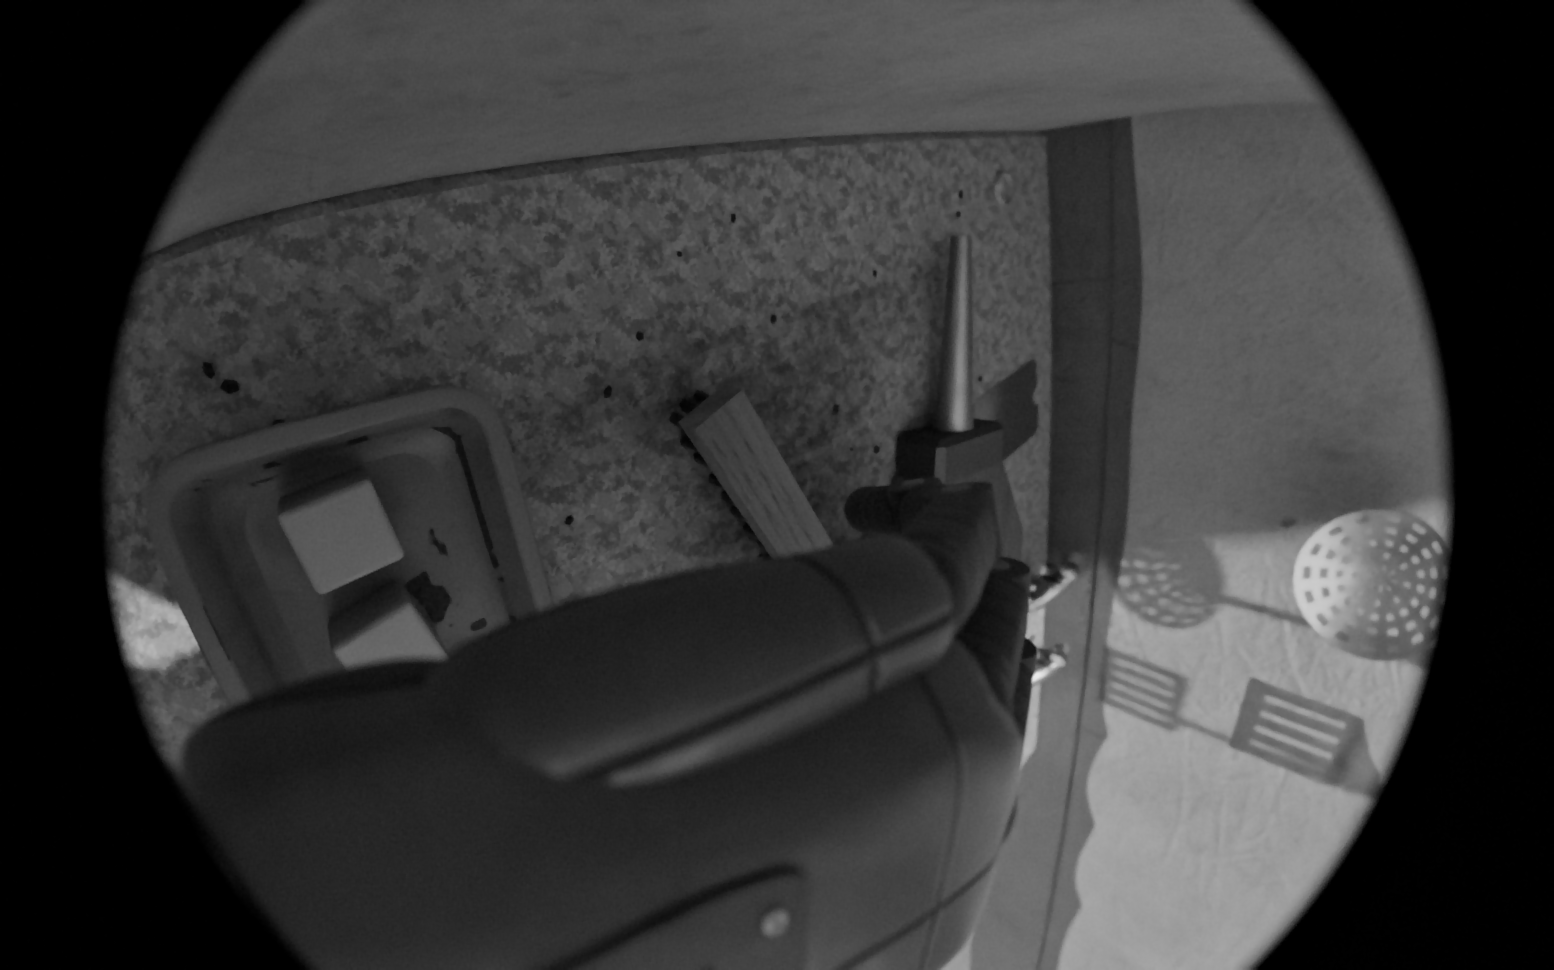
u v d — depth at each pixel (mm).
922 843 69
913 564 74
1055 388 481
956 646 82
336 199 156
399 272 169
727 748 60
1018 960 867
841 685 66
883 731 68
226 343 143
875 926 68
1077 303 439
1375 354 303
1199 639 464
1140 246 387
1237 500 403
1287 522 381
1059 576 483
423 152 137
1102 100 261
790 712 63
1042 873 738
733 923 54
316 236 152
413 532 184
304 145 100
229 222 138
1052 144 404
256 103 70
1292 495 372
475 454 182
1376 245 279
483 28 74
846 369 309
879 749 67
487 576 201
